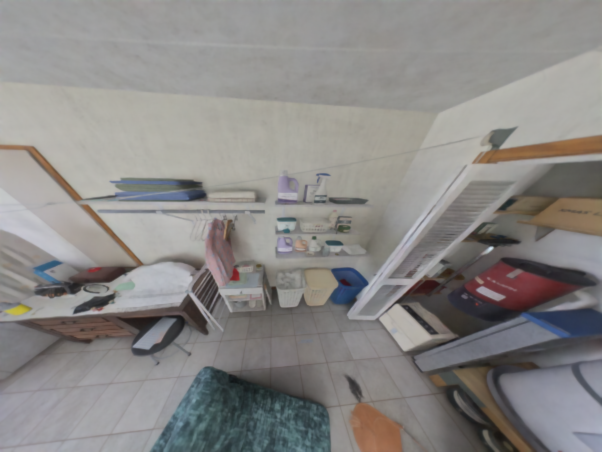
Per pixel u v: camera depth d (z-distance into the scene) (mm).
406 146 931
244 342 1277
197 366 1105
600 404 540
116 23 387
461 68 511
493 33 392
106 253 1266
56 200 946
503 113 601
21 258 1047
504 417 732
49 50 473
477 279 1024
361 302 1284
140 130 778
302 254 1276
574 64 459
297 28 389
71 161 842
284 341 1291
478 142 675
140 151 837
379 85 608
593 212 677
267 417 687
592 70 433
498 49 437
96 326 1032
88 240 1165
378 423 850
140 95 695
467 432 835
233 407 617
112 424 837
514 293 860
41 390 965
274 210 1157
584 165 794
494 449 758
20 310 886
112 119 741
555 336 568
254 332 1363
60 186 898
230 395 629
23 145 768
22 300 1002
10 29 408
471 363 1007
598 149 422
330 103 755
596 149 424
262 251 1446
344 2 331
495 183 598
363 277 1520
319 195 887
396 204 1131
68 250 1251
